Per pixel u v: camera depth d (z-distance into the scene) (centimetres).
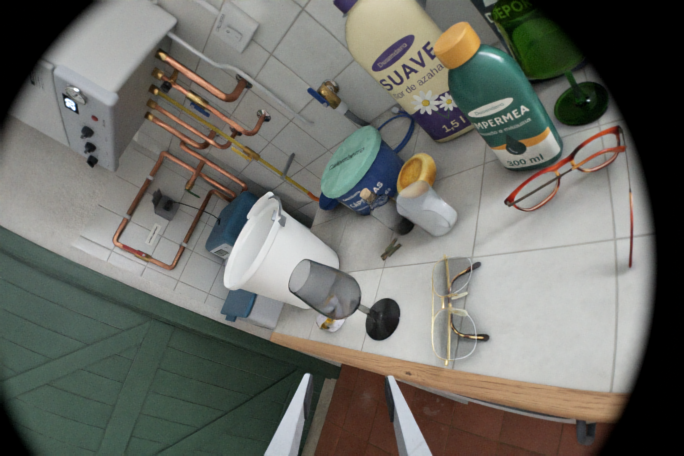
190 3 60.1
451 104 42.4
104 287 115.8
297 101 79.9
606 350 20.9
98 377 119.5
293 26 60.0
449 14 47.9
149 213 128.4
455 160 45.7
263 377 161.6
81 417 113.6
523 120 28.2
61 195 110.1
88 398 116.3
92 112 59.4
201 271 138.8
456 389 30.3
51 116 66.4
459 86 28.1
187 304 134.7
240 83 76.3
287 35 62.4
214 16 62.2
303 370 170.6
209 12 61.4
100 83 54.2
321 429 167.7
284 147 100.1
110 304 125.4
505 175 36.8
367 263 52.4
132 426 123.1
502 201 35.7
